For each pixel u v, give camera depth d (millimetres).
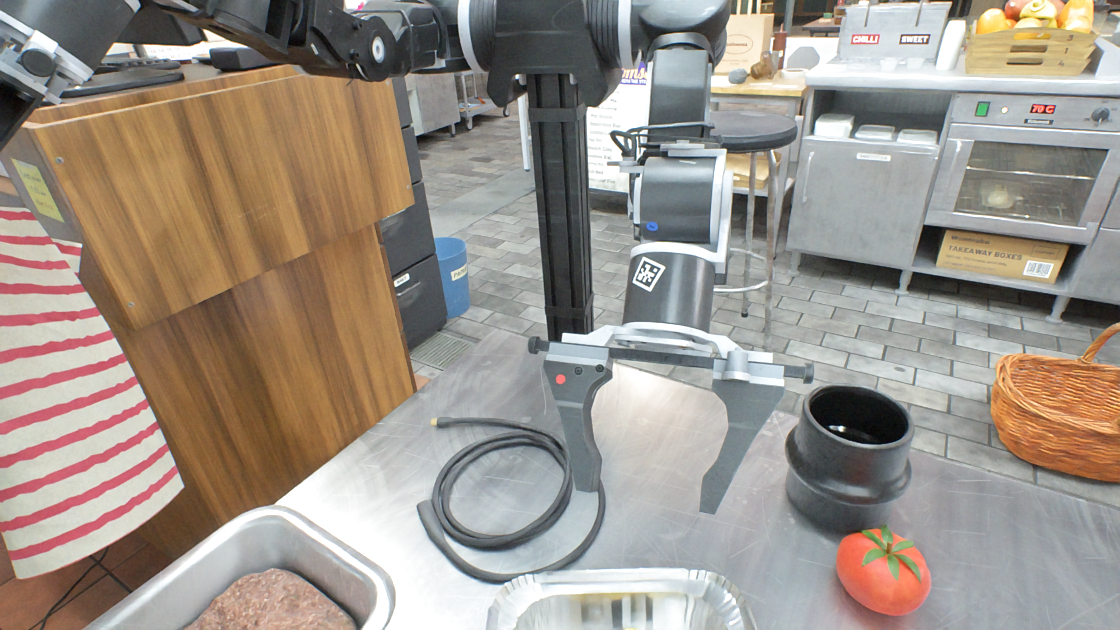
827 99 2483
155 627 383
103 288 807
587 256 861
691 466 536
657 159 385
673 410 605
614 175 3170
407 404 639
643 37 645
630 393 633
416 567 461
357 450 580
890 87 2030
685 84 600
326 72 562
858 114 2527
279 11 462
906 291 2399
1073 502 478
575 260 831
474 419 599
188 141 825
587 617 397
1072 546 443
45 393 368
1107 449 1439
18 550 368
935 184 2106
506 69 697
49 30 326
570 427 370
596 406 617
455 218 3471
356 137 1063
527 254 2978
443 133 5395
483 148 4847
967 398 1842
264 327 1135
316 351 1253
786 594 423
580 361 378
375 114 1088
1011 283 2147
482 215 3488
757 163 2966
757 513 486
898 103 2498
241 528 424
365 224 1125
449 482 528
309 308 1213
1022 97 1873
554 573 395
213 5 401
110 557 1504
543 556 463
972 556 441
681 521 484
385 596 368
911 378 1939
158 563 1479
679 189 368
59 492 371
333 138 1023
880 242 2296
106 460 396
